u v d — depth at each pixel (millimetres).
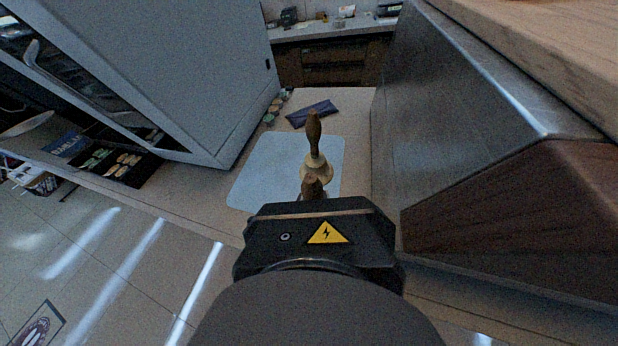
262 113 440
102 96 251
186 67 211
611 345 131
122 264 1043
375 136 288
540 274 64
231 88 305
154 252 1059
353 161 313
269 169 336
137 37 156
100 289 963
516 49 69
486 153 64
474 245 63
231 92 307
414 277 189
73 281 1024
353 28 970
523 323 150
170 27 183
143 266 1011
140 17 155
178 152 326
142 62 164
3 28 164
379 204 203
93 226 1295
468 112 77
